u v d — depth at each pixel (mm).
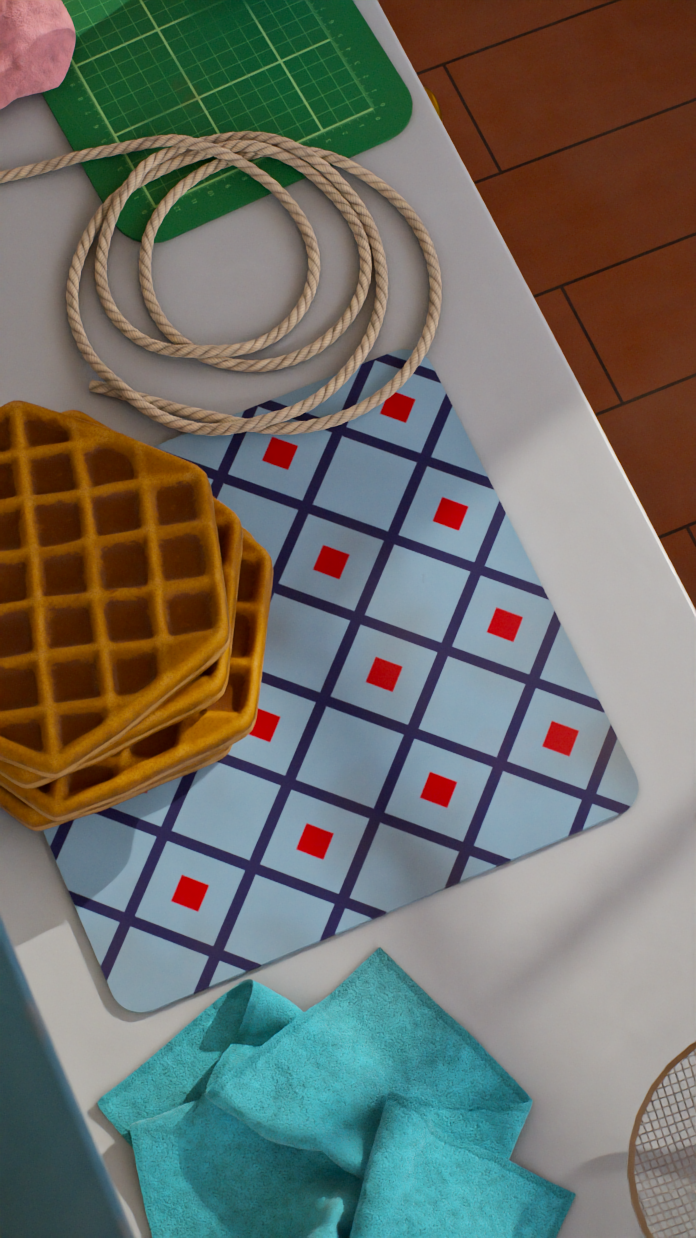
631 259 2375
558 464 1436
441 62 2445
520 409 1448
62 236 1485
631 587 1412
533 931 1350
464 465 1433
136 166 1497
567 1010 1336
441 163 1499
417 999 1336
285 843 1363
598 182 2401
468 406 1448
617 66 2443
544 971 1343
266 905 1352
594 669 1397
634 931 1349
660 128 2420
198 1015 1334
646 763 1379
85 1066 1328
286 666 1396
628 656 1399
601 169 2406
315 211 1489
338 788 1373
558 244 2380
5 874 1362
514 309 1468
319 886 1355
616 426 2320
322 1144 1286
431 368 1453
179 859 1361
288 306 1470
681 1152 1311
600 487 1432
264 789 1373
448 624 1403
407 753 1379
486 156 2411
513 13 2463
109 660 1304
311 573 1413
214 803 1371
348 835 1364
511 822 1366
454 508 1425
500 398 1450
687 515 2291
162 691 1296
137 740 1317
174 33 1526
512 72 2441
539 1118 1317
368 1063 1318
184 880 1357
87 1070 1327
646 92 2433
